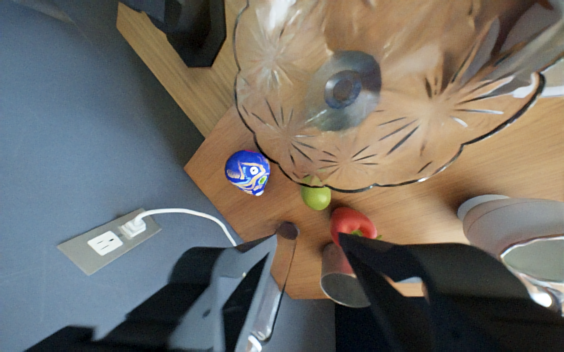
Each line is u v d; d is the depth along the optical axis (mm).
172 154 442
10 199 219
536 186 191
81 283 226
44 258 215
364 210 285
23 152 247
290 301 502
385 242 72
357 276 82
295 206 342
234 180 268
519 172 191
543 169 184
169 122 491
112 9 552
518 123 176
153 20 315
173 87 460
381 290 68
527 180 192
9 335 178
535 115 170
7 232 206
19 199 224
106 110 368
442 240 256
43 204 236
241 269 66
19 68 295
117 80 429
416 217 256
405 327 55
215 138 349
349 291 310
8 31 311
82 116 327
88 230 255
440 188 227
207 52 370
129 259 273
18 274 198
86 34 429
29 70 303
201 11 315
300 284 454
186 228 370
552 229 139
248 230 442
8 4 334
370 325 542
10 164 233
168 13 297
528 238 145
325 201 251
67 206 252
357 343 524
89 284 231
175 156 446
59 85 326
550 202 154
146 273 281
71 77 349
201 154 387
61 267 221
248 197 387
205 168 403
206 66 390
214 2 322
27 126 264
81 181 278
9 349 175
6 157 234
